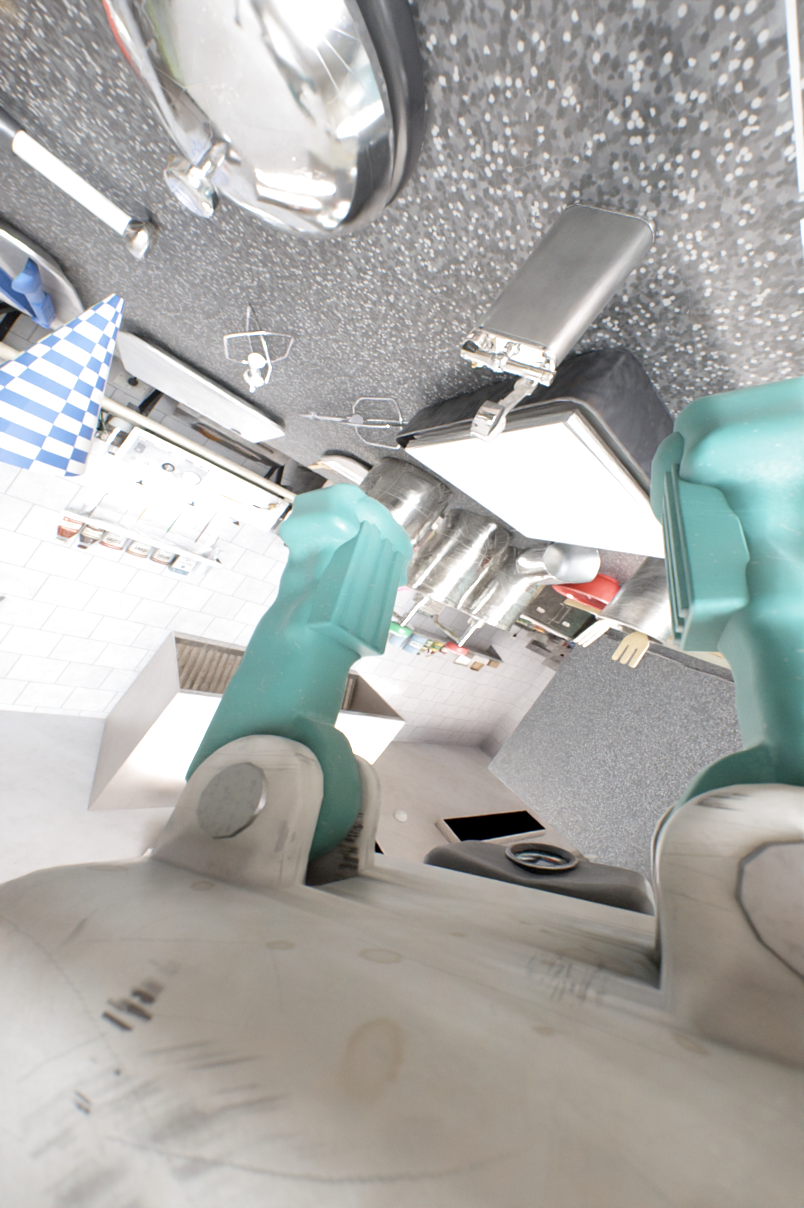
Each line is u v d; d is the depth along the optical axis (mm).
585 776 1406
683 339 150
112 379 1788
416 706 3991
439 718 4289
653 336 154
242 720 53
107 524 1956
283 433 537
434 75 106
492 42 95
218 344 364
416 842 2627
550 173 116
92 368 300
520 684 4818
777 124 88
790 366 141
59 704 2302
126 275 308
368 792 52
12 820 1620
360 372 294
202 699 1837
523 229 136
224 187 120
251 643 63
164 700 1837
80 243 290
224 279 251
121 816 1856
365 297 207
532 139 110
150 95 104
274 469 2298
